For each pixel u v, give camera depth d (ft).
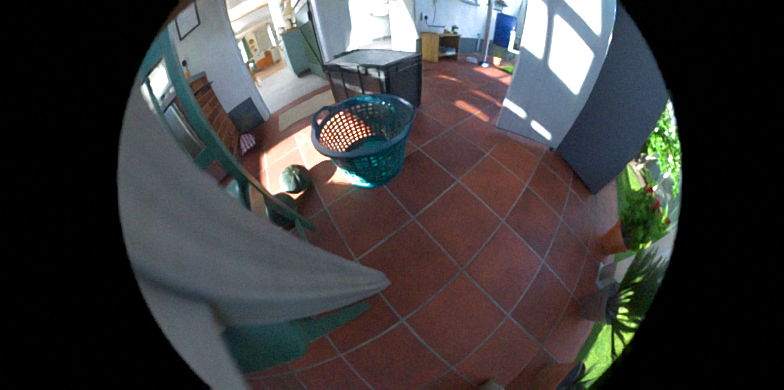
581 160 2.126
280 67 12.172
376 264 1.888
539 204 2.164
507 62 7.918
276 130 3.924
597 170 1.762
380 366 1.067
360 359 1.121
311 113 4.135
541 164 2.665
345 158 1.675
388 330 1.384
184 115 1.309
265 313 0.167
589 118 1.625
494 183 2.483
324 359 1.064
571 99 1.747
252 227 0.220
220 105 2.753
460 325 1.347
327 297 0.326
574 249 1.567
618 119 0.957
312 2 2.789
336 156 1.674
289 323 0.425
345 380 0.886
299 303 0.232
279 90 6.408
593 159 1.811
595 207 1.883
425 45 6.163
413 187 2.534
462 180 2.558
